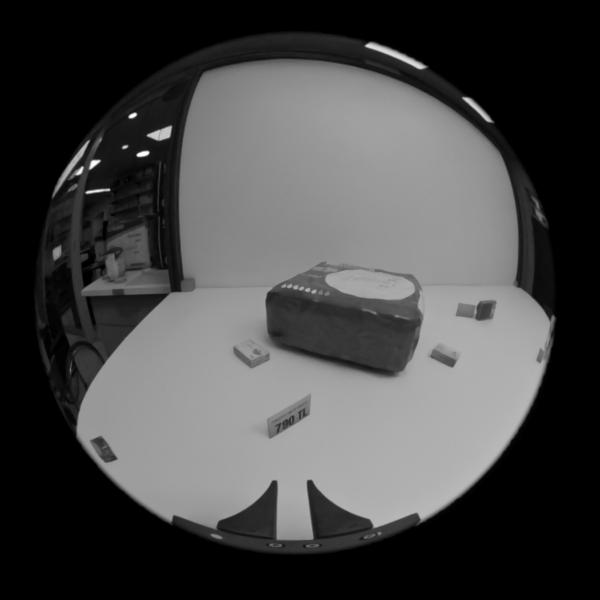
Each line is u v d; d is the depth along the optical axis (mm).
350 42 460
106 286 824
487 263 806
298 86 542
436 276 808
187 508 110
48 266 1447
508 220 732
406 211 720
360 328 341
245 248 733
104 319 913
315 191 687
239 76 499
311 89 550
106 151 1926
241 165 643
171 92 1023
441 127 589
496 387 255
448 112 539
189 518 87
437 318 545
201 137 592
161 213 990
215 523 98
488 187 677
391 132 617
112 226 980
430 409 266
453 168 659
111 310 902
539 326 366
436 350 379
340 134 622
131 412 240
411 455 197
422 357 393
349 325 348
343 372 371
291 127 607
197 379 343
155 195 923
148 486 116
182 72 860
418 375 345
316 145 634
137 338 439
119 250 908
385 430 247
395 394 310
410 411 272
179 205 667
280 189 678
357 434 248
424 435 223
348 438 243
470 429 197
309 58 457
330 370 377
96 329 2043
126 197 4256
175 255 682
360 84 535
